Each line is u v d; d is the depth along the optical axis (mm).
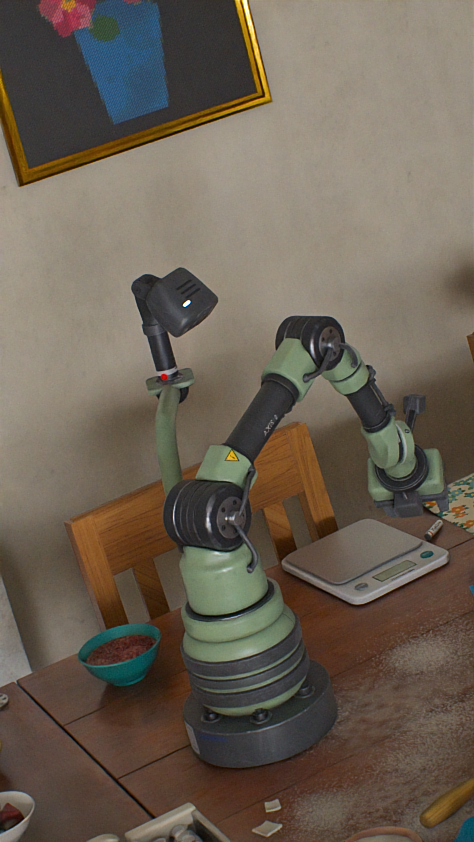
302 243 3309
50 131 3049
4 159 3030
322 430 3404
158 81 3117
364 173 3337
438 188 3413
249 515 2072
